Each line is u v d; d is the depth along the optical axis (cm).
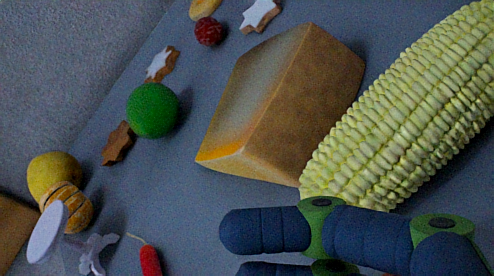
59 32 65.5
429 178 23.6
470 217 22.1
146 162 48.5
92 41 68.1
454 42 21.4
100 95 71.4
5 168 68.3
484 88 21.0
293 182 30.3
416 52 22.4
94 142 62.3
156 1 70.4
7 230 69.7
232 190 36.1
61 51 66.5
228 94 39.5
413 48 22.6
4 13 61.2
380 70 31.4
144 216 43.4
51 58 66.2
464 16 21.8
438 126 21.3
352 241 12.7
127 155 52.7
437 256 10.0
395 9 33.3
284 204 31.4
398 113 21.6
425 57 21.7
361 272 24.8
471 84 20.8
